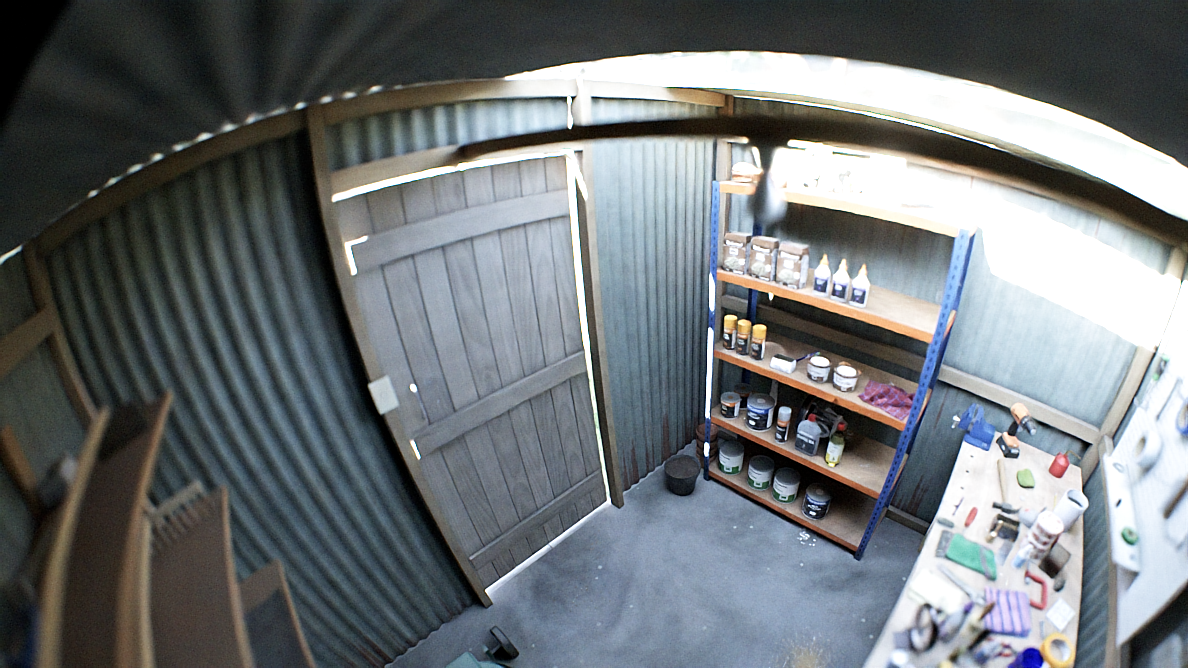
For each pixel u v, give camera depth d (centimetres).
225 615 40.8
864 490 205.2
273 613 66.3
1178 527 63.3
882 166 136.6
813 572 222.5
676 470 264.6
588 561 226.5
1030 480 148.4
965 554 124.1
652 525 249.6
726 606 206.0
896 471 188.5
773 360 209.9
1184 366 80.8
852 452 225.4
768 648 186.4
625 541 239.2
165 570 42.1
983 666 92.7
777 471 252.8
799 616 200.4
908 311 169.6
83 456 19.9
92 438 23.1
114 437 31.5
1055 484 150.9
